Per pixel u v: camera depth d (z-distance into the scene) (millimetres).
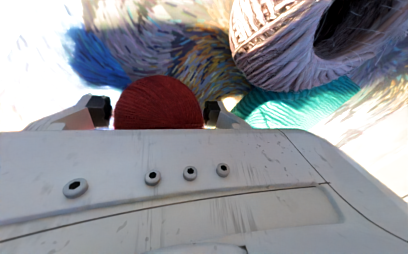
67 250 51
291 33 78
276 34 80
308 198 74
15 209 55
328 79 103
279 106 184
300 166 84
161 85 118
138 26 120
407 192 279
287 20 79
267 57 88
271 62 87
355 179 80
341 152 94
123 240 53
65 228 54
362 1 89
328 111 203
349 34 96
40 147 71
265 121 190
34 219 55
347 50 93
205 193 68
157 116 108
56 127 90
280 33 79
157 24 121
